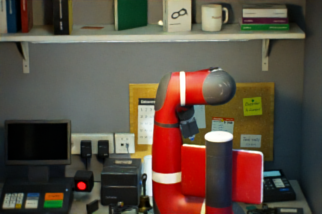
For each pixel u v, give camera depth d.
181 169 2.933
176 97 2.901
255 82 3.961
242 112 3.983
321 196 3.558
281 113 3.999
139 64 3.942
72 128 4.006
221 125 3.995
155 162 2.974
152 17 3.894
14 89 3.963
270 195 3.769
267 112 3.984
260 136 4.008
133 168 3.764
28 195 3.705
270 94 3.965
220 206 2.853
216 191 2.842
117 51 3.928
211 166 2.830
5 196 3.702
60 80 3.955
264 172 3.921
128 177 3.715
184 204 2.972
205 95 2.897
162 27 3.812
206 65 3.946
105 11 3.886
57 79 3.954
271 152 4.027
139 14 3.807
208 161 2.835
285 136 4.024
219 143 2.804
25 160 3.795
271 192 3.788
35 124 3.803
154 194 3.007
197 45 3.925
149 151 4.020
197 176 2.913
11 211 3.624
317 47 3.611
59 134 3.801
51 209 3.634
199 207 2.952
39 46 3.919
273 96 3.968
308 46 3.821
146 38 3.652
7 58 3.930
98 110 3.988
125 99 3.978
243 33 3.665
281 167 4.058
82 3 3.878
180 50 3.929
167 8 3.685
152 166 2.992
